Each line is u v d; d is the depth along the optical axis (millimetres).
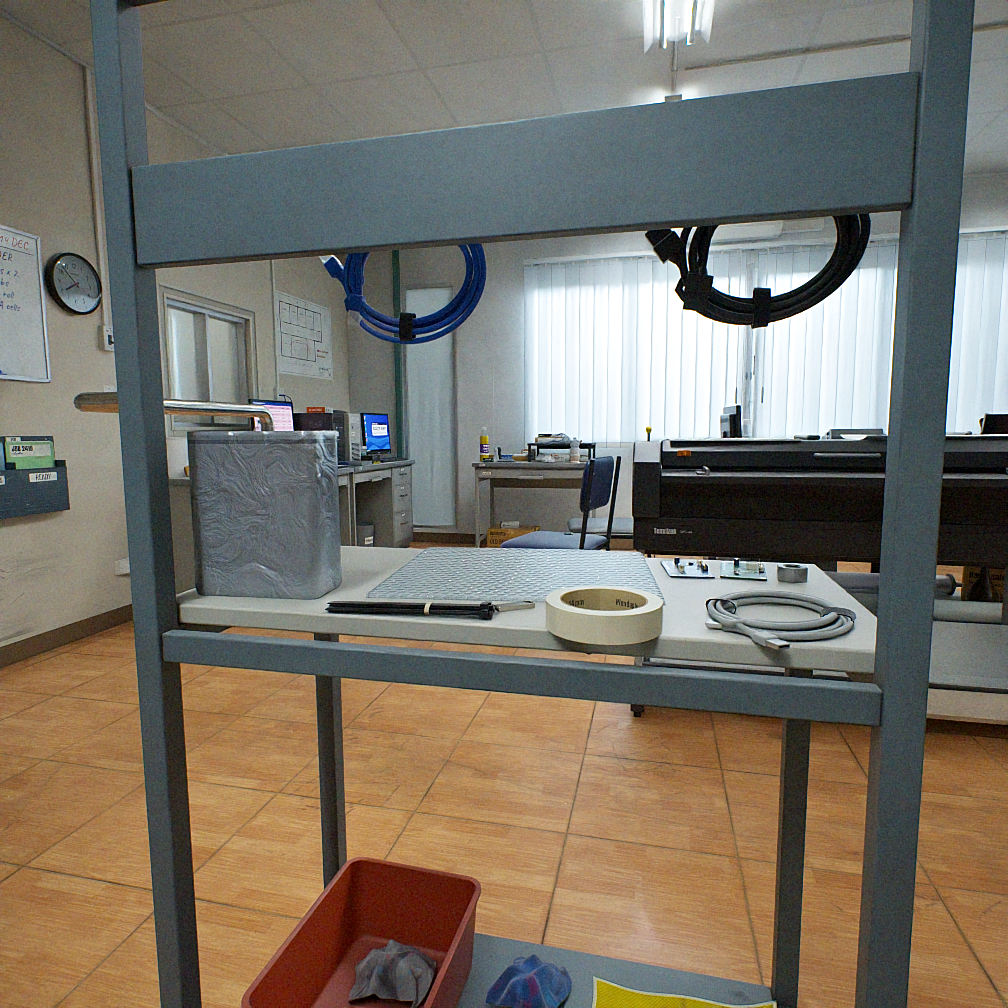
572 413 5253
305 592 649
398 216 517
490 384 5466
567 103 3478
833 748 1995
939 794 1741
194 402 778
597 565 808
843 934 1262
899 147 431
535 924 1293
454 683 550
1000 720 1940
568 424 5265
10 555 2767
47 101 2893
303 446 633
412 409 5702
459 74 3188
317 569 651
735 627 534
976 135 3891
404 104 3476
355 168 521
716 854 1502
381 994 830
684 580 725
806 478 1929
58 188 2954
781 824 821
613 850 1518
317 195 532
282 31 2836
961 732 2094
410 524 5414
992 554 1997
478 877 1430
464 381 5517
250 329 4335
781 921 830
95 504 3182
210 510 659
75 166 3038
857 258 493
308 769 1892
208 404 801
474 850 1522
